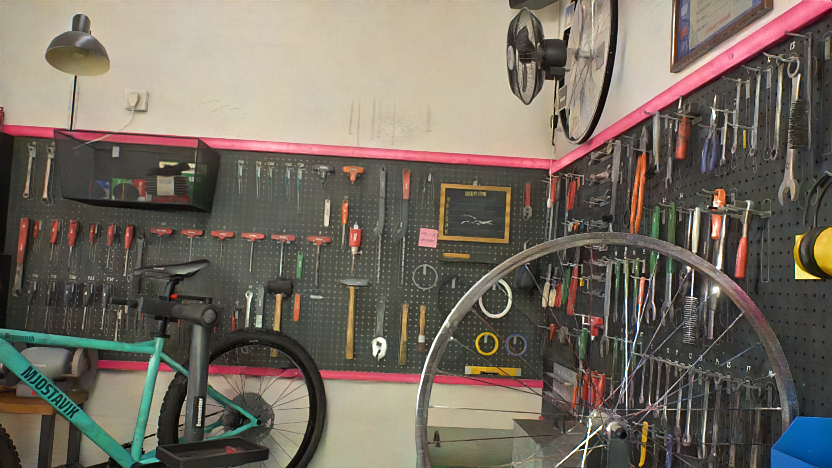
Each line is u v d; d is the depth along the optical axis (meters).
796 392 1.198
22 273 2.867
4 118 2.923
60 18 2.963
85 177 2.813
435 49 3.054
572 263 2.614
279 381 2.924
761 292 1.324
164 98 2.969
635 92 2.117
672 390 1.689
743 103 1.431
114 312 2.879
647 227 1.904
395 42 3.045
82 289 2.877
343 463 2.919
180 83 2.977
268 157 2.958
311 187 2.961
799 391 1.190
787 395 1.152
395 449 2.936
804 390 1.176
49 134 2.895
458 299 2.970
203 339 2.191
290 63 3.011
